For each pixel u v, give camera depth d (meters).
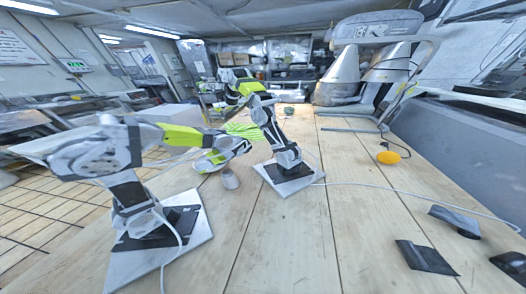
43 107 1.569
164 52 3.435
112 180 0.216
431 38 0.608
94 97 1.986
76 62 2.076
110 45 4.107
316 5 1.715
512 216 0.462
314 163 0.618
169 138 0.239
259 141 0.809
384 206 0.426
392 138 0.797
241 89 0.427
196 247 0.343
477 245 0.331
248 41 3.352
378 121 0.961
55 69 1.972
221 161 0.337
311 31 2.940
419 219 0.388
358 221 0.388
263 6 1.696
